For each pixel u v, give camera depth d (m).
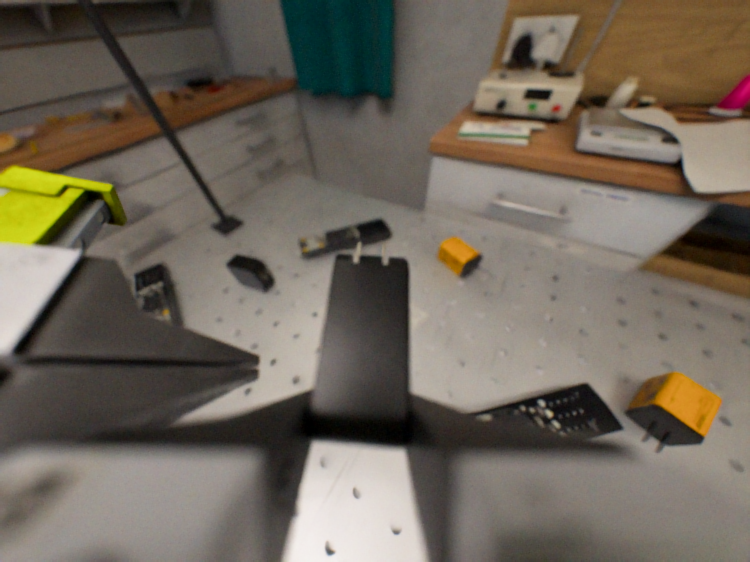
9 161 0.609
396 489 0.266
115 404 0.064
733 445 0.274
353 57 0.857
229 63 1.286
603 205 0.461
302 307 0.437
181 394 0.074
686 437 0.253
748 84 0.482
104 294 0.076
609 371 0.334
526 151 0.469
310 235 0.574
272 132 1.144
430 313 0.412
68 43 0.843
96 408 0.061
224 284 0.486
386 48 0.780
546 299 0.417
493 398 0.320
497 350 0.363
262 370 0.364
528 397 0.318
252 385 0.350
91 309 0.072
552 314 0.397
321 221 0.609
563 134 0.512
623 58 0.593
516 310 0.406
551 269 0.460
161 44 1.037
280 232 0.589
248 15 1.053
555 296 0.420
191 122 0.844
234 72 1.310
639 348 0.352
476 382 0.335
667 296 0.406
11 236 0.083
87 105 0.940
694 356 0.340
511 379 0.334
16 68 0.780
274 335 0.402
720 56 0.525
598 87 0.645
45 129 0.790
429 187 0.633
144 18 0.969
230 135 0.988
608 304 0.403
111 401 0.064
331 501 0.263
